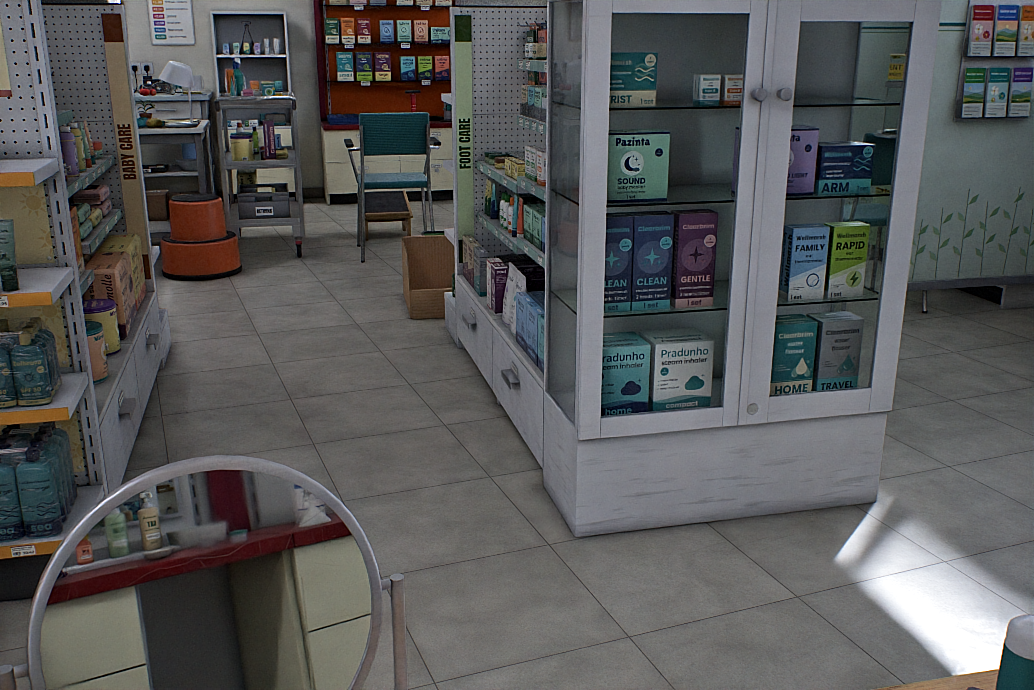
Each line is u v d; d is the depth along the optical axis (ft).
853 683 6.693
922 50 7.974
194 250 17.583
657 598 7.705
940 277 15.211
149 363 11.734
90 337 9.175
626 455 8.511
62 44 11.647
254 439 10.746
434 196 26.336
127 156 12.157
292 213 20.229
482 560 8.264
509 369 10.656
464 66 12.782
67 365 8.106
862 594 7.760
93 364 9.249
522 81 13.030
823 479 9.070
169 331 13.970
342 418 11.336
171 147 25.603
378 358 13.448
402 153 18.799
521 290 10.584
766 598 7.705
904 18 7.857
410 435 10.853
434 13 26.075
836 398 8.768
